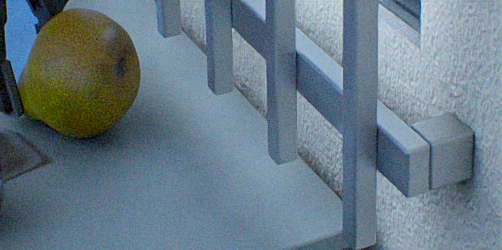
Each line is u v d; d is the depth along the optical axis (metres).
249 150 0.907
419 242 0.788
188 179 0.876
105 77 0.888
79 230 0.826
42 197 0.862
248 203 0.847
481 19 0.683
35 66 0.897
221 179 0.874
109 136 0.931
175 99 0.978
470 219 0.727
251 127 0.936
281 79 0.803
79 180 0.880
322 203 0.843
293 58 0.803
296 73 0.808
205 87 0.993
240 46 1.011
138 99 0.980
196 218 0.833
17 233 0.825
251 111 0.957
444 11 0.717
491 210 0.705
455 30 0.710
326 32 0.862
